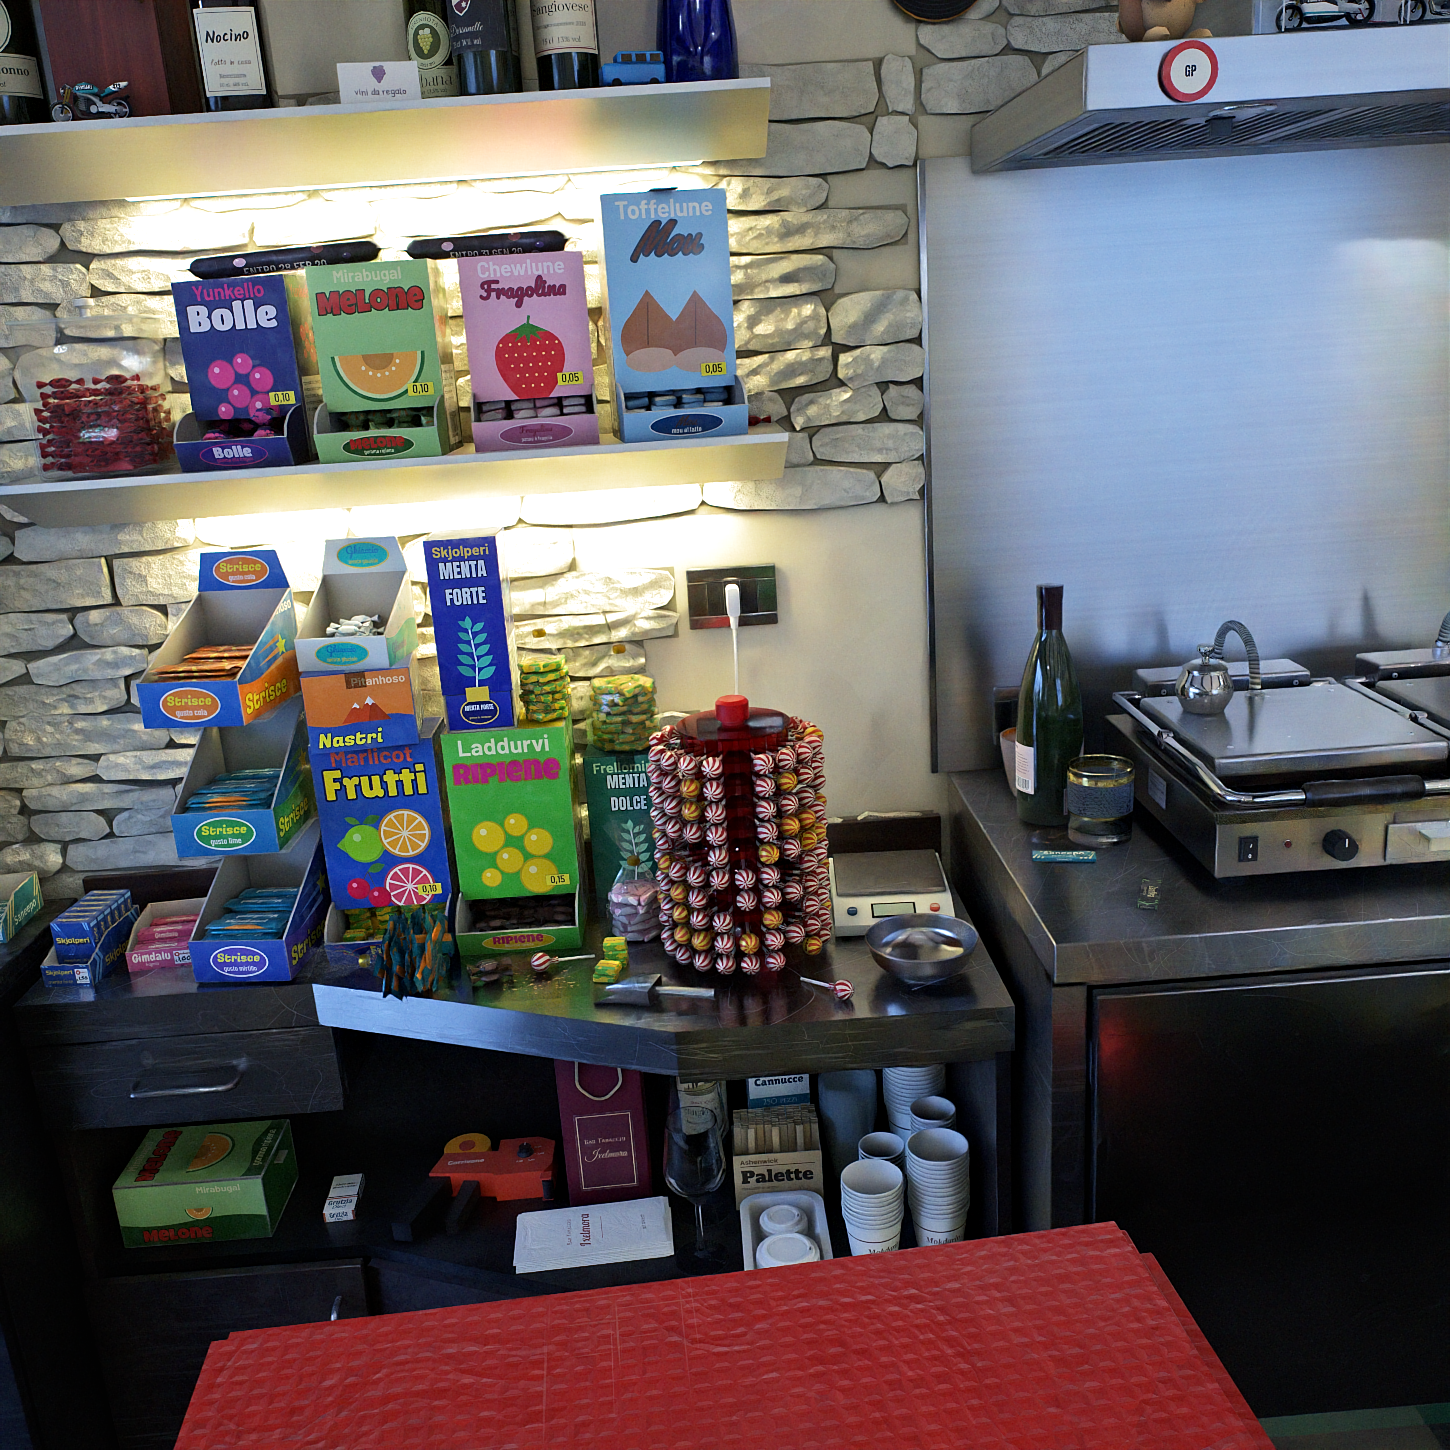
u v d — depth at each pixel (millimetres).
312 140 1513
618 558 1822
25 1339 1697
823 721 1897
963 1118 1816
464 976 1693
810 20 1648
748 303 1730
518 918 1821
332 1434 218
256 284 1576
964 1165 1692
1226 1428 208
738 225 1704
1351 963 1422
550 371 1631
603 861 1816
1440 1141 1462
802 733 1658
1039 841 1651
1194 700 1610
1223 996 1402
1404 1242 1496
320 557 1797
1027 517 1824
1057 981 1392
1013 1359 224
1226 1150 1454
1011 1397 216
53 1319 1770
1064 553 1840
